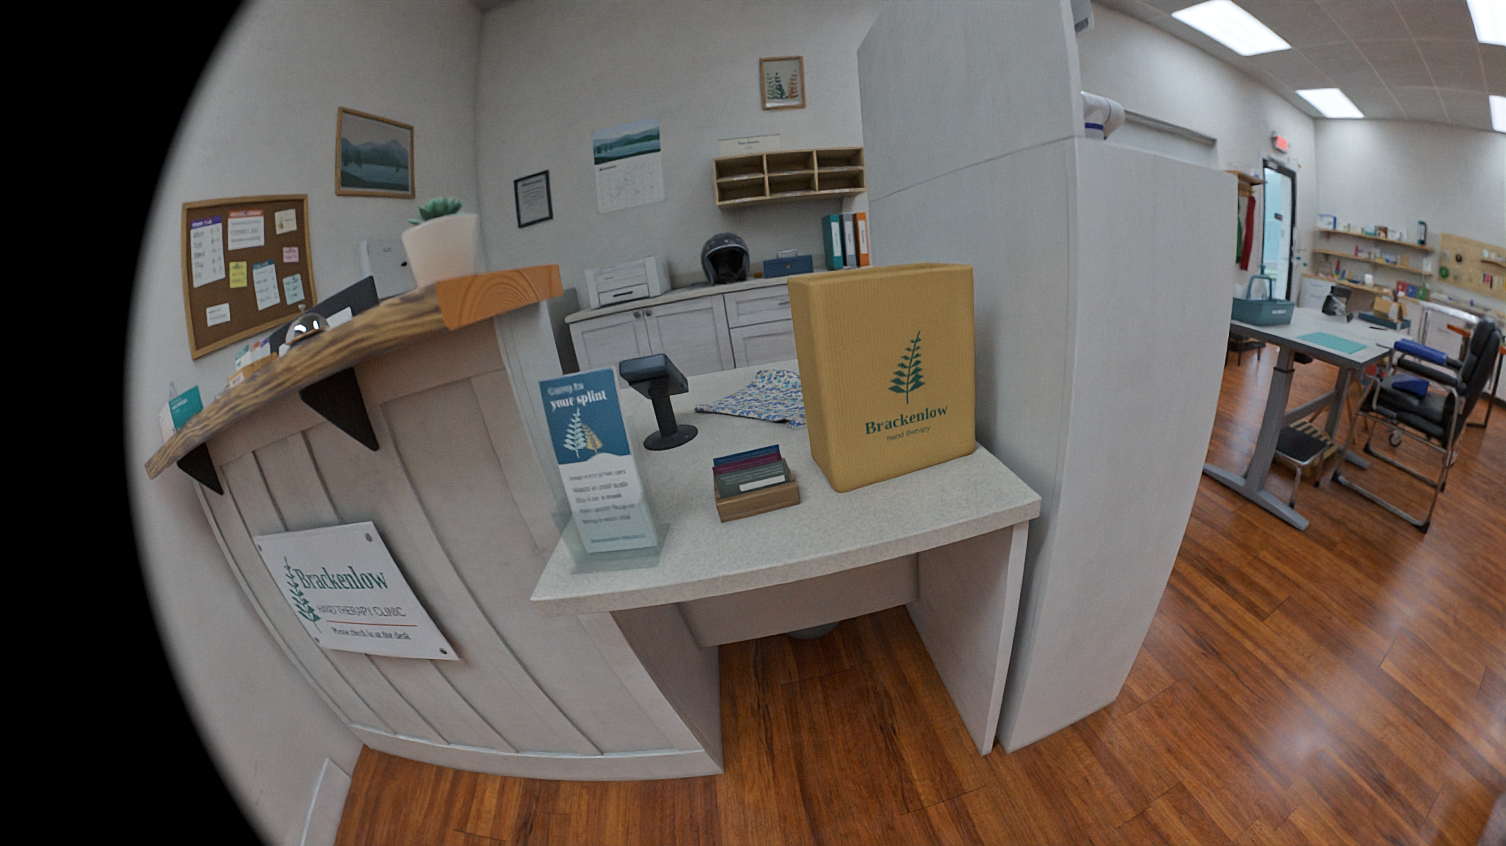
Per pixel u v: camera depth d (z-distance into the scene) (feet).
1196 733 2.339
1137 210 1.347
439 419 1.265
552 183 6.075
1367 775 1.265
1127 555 2.015
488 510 1.456
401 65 2.476
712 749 2.457
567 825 1.738
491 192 5.644
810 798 2.324
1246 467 5.700
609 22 5.222
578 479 1.353
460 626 1.545
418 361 1.134
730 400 2.940
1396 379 4.021
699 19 5.791
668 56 5.918
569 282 6.830
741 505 1.624
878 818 2.179
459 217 0.916
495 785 1.806
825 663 3.528
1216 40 7.857
